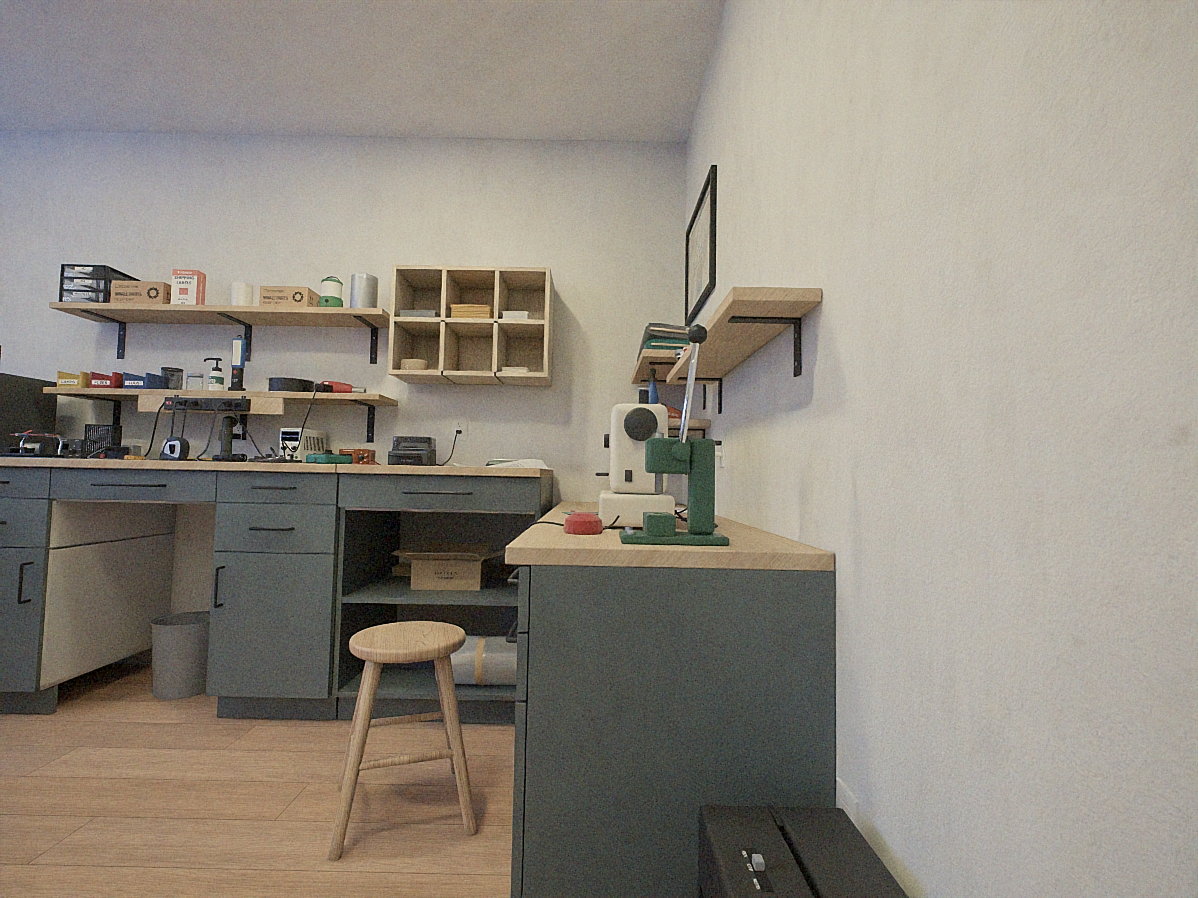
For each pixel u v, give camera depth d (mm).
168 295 2497
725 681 947
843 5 972
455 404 2661
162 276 2695
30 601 2005
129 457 2239
